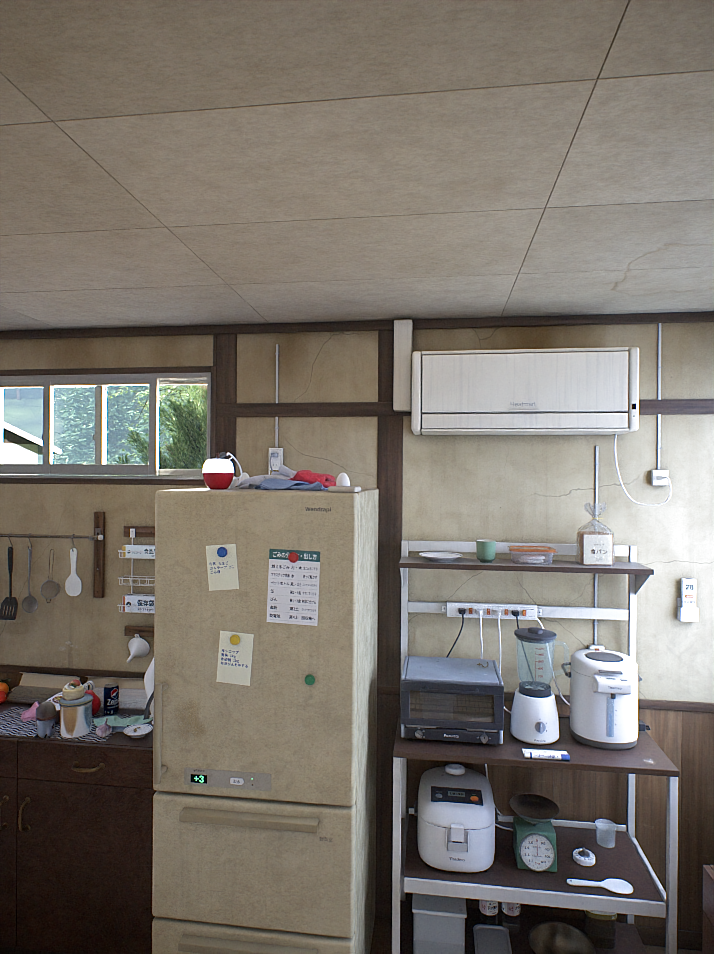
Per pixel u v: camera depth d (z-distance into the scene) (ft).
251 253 5.850
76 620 8.962
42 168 4.258
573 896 6.472
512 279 6.556
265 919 6.033
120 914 7.243
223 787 6.089
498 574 8.141
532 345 8.085
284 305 7.617
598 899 6.437
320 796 5.960
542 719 6.882
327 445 8.457
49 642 9.020
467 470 8.198
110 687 8.164
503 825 7.781
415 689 6.900
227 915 6.086
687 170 4.218
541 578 8.065
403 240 5.501
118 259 6.040
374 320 8.311
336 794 5.938
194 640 6.137
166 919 6.216
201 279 6.635
